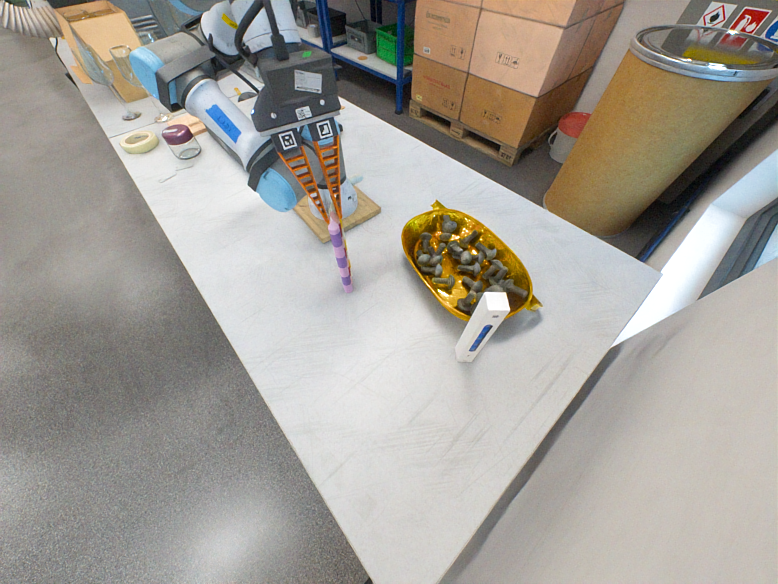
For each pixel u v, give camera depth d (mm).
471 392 479
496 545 497
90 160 2436
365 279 617
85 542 1022
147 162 895
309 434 449
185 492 1099
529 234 681
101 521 1055
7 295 1650
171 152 925
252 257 661
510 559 431
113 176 2294
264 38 295
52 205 2105
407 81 2596
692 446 315
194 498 1087
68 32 991
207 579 961
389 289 601
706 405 346
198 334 1479
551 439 663
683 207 1580
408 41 2535
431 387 485
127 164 891
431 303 579
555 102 2050
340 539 1010
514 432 443
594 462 447
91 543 1020
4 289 1675
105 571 978
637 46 1210
